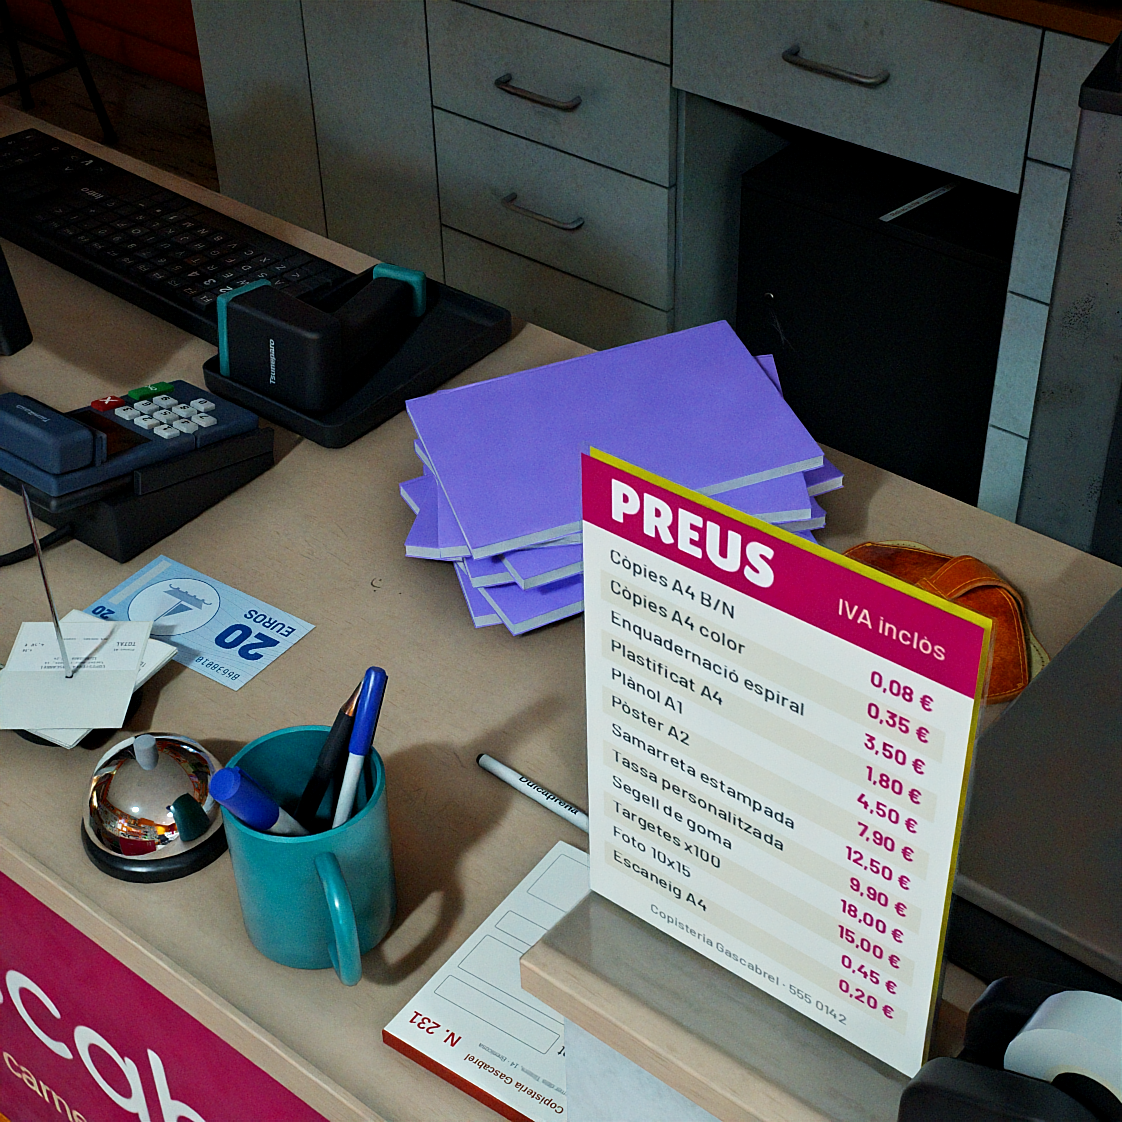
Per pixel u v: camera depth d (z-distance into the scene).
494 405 1.236
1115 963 0.866
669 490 0.590
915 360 2.555
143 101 4.083
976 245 2.417
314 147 3.015
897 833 0.595
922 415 2.594
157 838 0.988
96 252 1.505
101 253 1.502
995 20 2.110
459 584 1.196
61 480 1.160
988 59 2.139
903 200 2.520
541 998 0.713
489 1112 0.881
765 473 1.159
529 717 1.096
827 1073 0.666
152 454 1.214
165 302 1.452
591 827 0.705
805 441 1.174
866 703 0.574
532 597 1.154
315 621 1.170
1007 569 1.195
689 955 0.709
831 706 0.585
